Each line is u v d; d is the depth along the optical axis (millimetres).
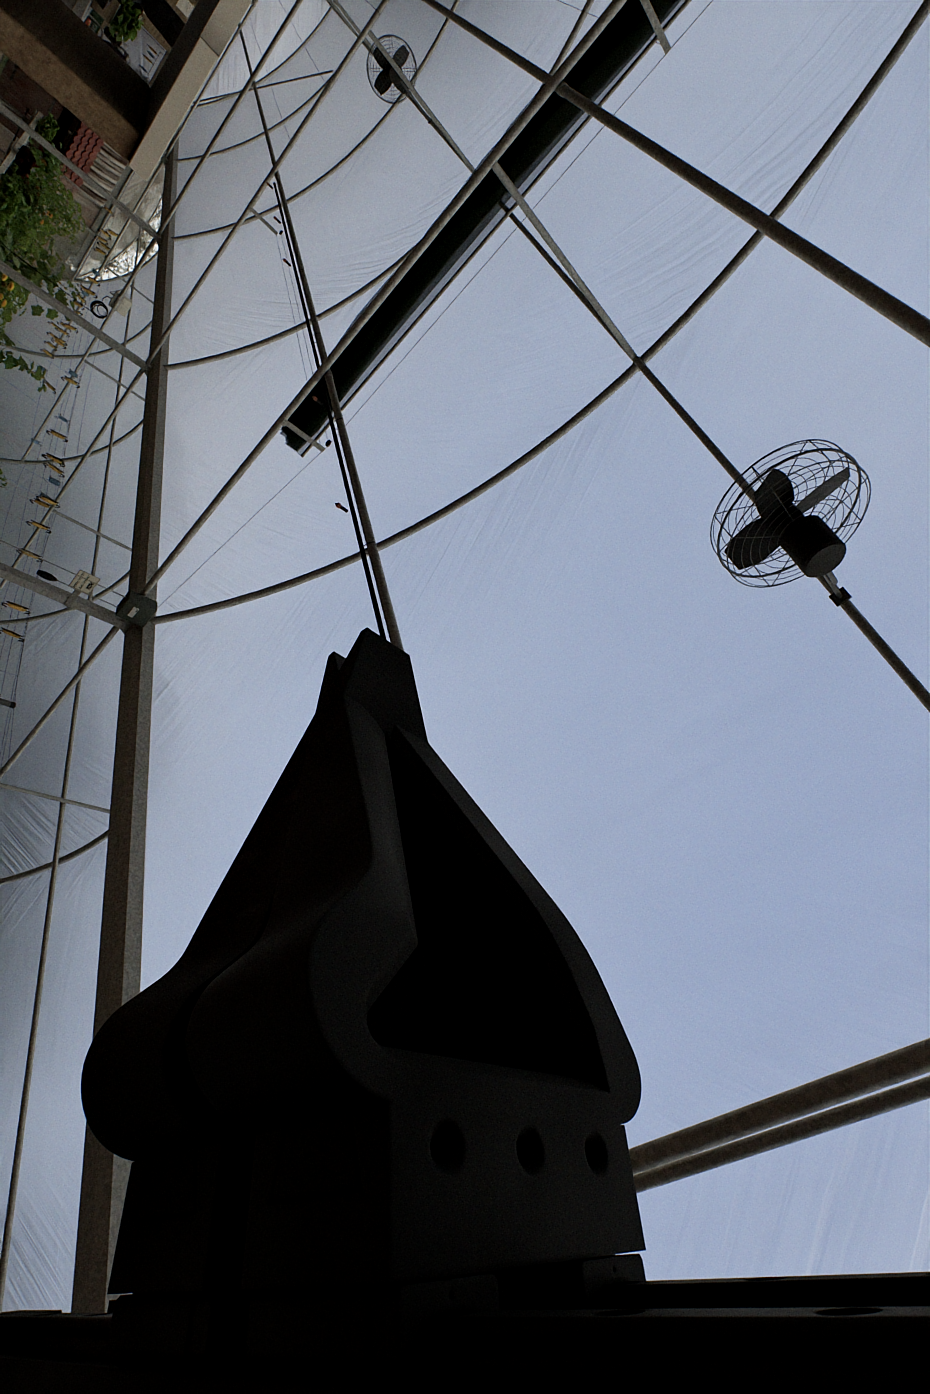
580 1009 89
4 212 7712
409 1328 51
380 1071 59
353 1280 53
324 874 79
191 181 6947
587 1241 69
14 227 8424
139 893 2749
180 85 395
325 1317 54
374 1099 58
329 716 106
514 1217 63
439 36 6573
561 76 2365
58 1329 85
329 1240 56
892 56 2551
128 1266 73
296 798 97
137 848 2858
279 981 61
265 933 80
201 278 5081
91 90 391
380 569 2151
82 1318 82
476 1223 59
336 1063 57
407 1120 59
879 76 2589
